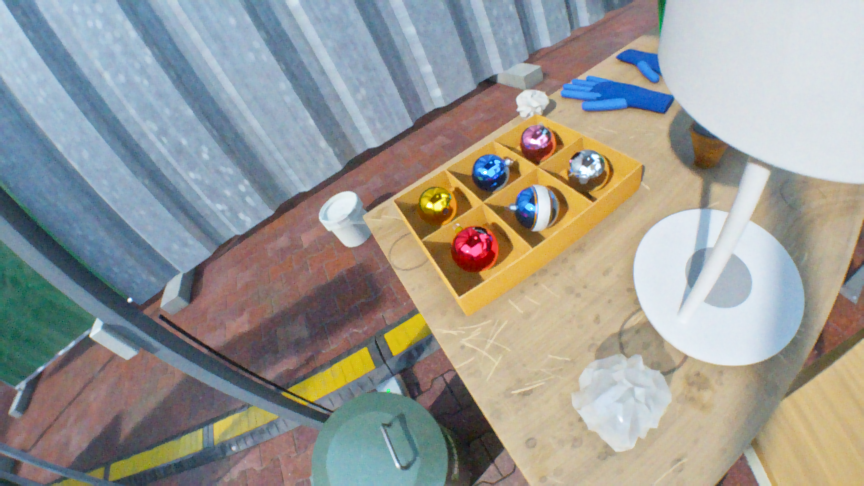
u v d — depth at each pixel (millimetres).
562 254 344
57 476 1190
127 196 433
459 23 517
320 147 525
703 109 114
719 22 84
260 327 1672
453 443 670
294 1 406
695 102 119
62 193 386
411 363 1159
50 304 1942
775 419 130
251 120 470
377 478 529
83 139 366
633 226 318
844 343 177
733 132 99
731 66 87
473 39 541
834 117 52
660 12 477
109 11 307
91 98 358
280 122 481
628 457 165
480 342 314
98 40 318
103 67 338
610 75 566
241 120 470
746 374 150
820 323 126
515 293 338
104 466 1155
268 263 2118
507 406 250
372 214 572
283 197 558
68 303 2006
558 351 266
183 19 362
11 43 256
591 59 2302
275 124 480
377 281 1585
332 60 465
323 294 1673
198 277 2412
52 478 1184
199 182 474
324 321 1524
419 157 2289
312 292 1721
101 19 307
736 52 82
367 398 707
